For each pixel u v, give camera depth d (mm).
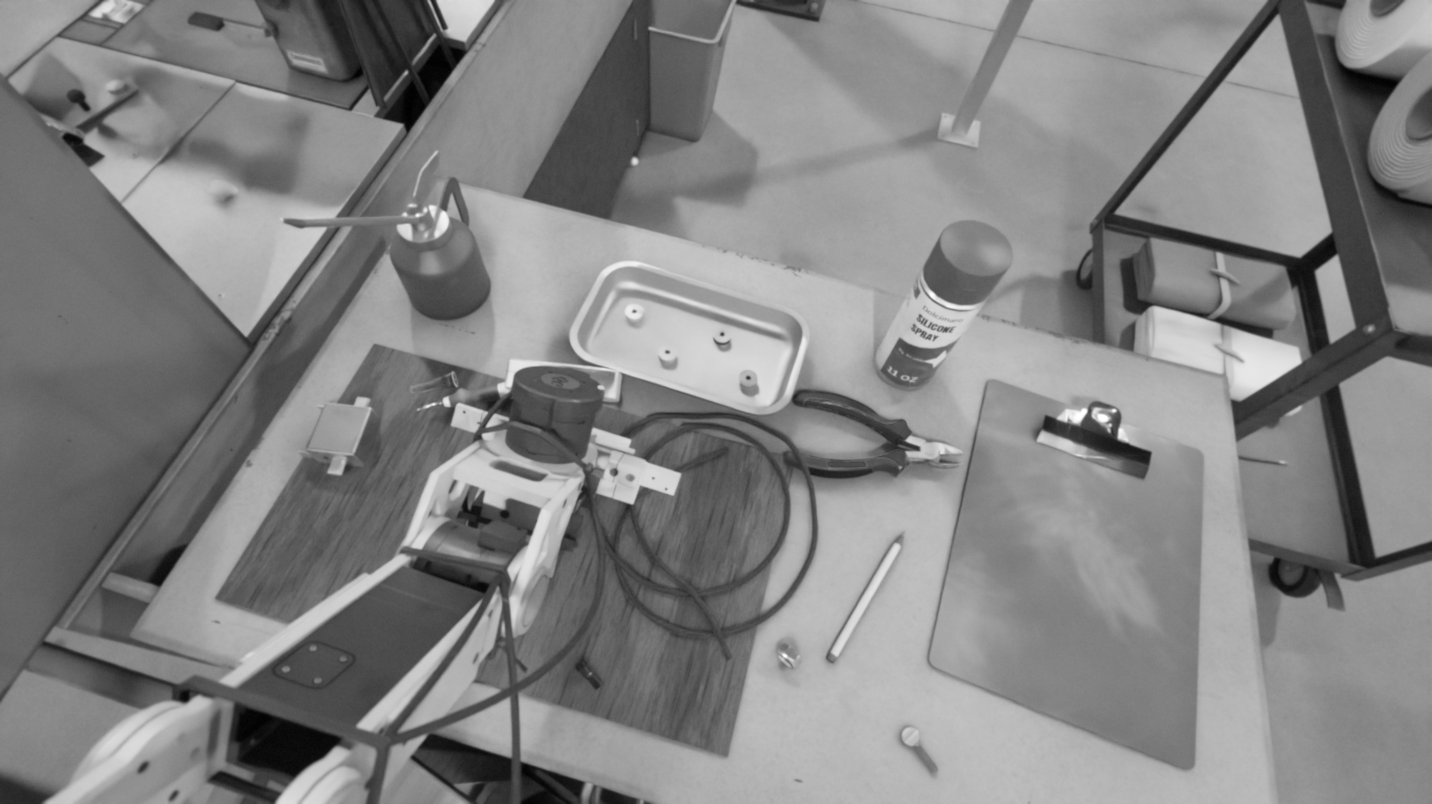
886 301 814
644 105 1969
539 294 787
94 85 901
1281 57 2633
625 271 782
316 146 877
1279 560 1623
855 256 2018
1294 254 2130
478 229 828
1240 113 2451
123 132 864
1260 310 1712
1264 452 1587
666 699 586
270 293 765
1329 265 2117
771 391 739
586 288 796
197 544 628
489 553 408
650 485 623
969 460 718
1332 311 2027
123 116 877
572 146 1487
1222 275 1737
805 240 2036
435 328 756
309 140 882
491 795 1181
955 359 779
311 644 309
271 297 762
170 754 250
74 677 988
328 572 620
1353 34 1206
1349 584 1618
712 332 772
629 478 584
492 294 783
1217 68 1492
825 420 731
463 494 459
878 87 2399
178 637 589
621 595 626
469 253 714
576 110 1454
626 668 596
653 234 842
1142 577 664
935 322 646
